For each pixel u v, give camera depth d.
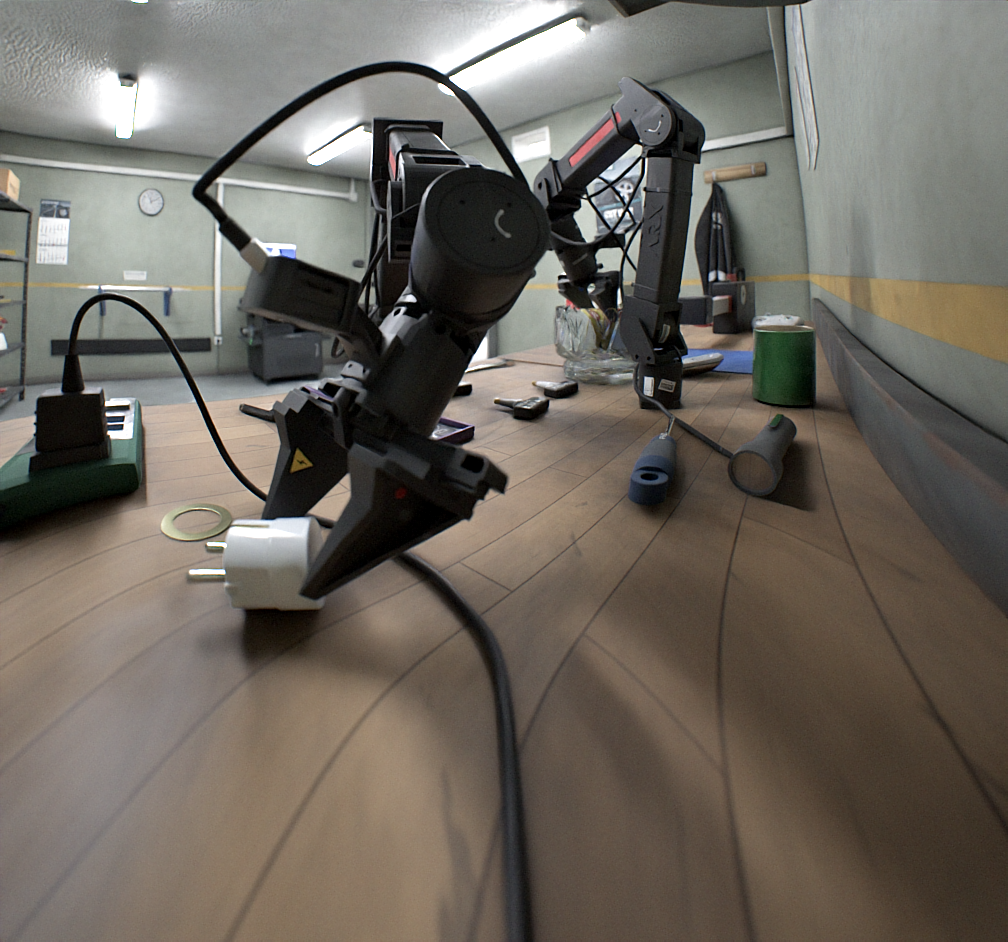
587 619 0.149
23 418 0.370
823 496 0.226
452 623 0.154
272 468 0.335
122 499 0.238
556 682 0.124
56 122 3.028
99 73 2.366
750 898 0.099
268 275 0.172
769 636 0.143
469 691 0.122
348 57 2.658
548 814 0.101
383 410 0.187
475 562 0.205
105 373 3.608
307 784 0.105
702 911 0.096
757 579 0.165
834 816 0.111
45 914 0.101
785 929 0.098
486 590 0.177
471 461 0.159
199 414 0.467
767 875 0.101
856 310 0.421
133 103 2.825
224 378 4.336
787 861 0.104
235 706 0.120
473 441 0.416
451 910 0.092
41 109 2.761
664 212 0.466
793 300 2.056
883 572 0.178
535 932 0.091
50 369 3.242
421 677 0.127
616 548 0.200
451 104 3.484
